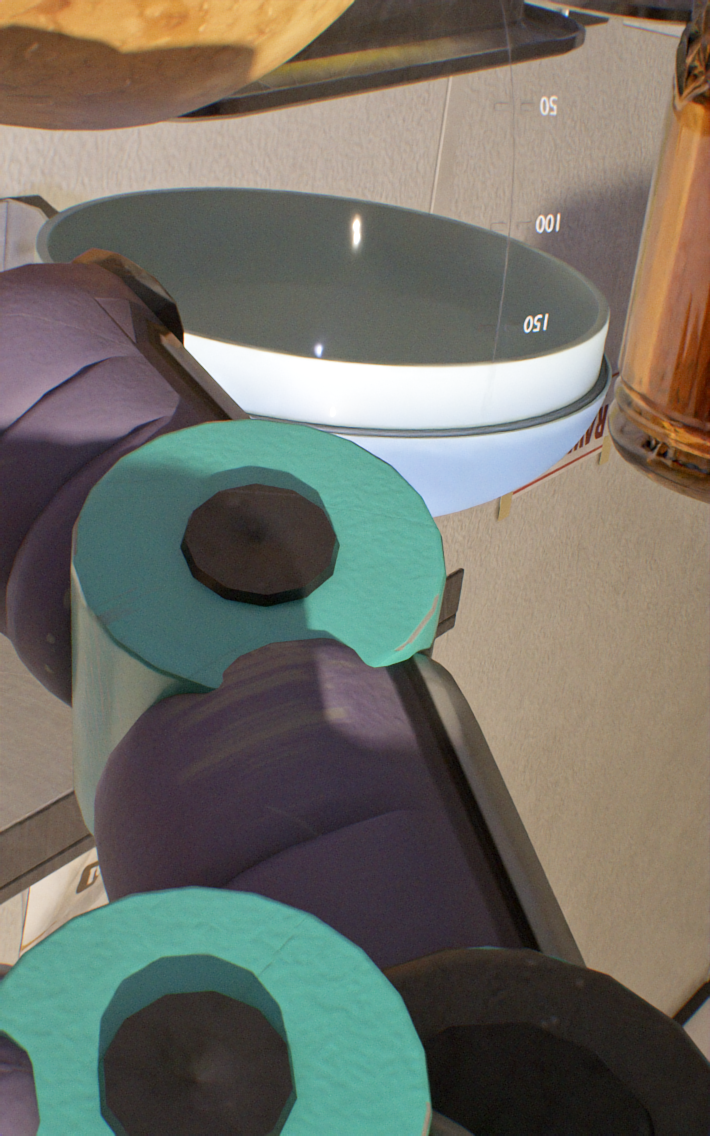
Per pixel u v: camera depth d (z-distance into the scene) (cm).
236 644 8.2
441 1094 6.8
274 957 6.3
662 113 202.2
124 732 8.5
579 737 239.4
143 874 7.9
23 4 12.9
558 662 226.1
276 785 7.7
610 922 272.2
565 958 7.6
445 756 8.0
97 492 8.7
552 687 227.0
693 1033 311.3
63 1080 5.9
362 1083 6.0
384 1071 6.0
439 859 7.6
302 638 8.3
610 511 224.7
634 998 7.2
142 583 8.4
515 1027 7.0
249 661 8.1
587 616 229.0
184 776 7.9
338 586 8.5
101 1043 6.0
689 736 275.1
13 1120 5.8
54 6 12.9
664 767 270.3
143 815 8.0
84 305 9.6
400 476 8.9
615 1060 7.0
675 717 267.4
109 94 14.5
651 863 279.1
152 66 14.1
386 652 8.3
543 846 241.0
